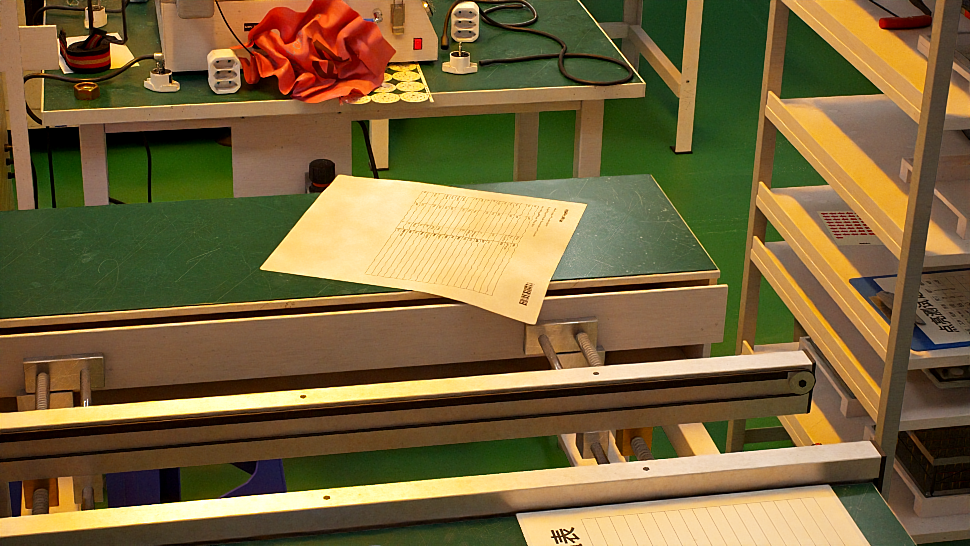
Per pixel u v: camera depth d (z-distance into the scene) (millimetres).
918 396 2669
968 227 2531
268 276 2107
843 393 3009
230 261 2139
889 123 2928
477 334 2100
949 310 2689
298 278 2104
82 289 2064
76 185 4488
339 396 1820
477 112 3111
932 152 2418
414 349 2092
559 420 1874
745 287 3140
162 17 3004
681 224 2269
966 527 2725
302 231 2217
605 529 1665
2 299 2036
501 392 1844
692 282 2230
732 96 5175
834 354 2770
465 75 3098
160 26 3129
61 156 4647
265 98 2974
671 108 5076
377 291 2081
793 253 3091
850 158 2792
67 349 2001
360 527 1673
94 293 2056
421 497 1662
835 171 2718
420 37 3112
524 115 3627
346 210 2275
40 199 4407
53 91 2974
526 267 2145
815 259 2820
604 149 4795
